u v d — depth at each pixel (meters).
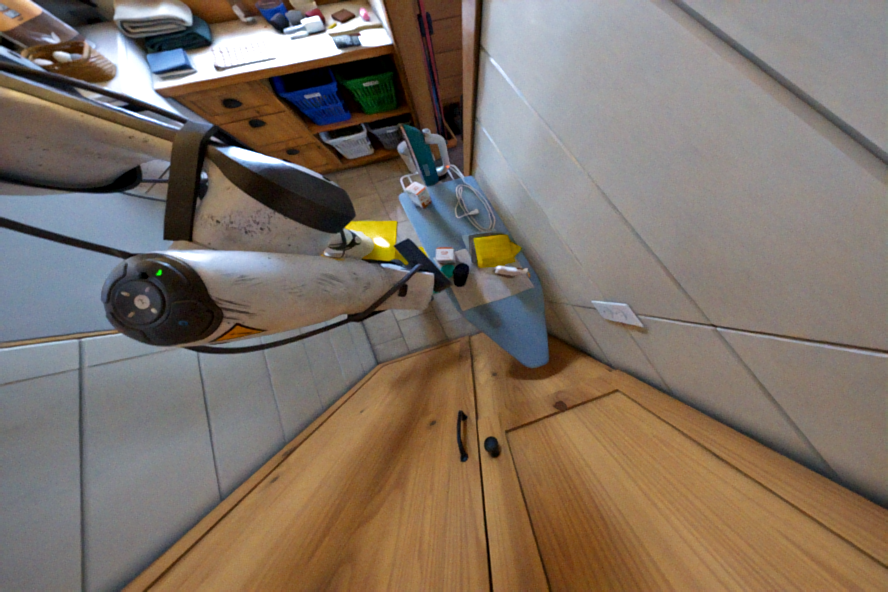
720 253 0.230
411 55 1.048
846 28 0.121
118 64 0.859
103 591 0.347
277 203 0.145
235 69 0.972
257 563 0.335
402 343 1.463
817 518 0.206
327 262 0.161
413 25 0.938
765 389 0.259
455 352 1.163
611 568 0.218
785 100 0.151
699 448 0.306
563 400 0.491
